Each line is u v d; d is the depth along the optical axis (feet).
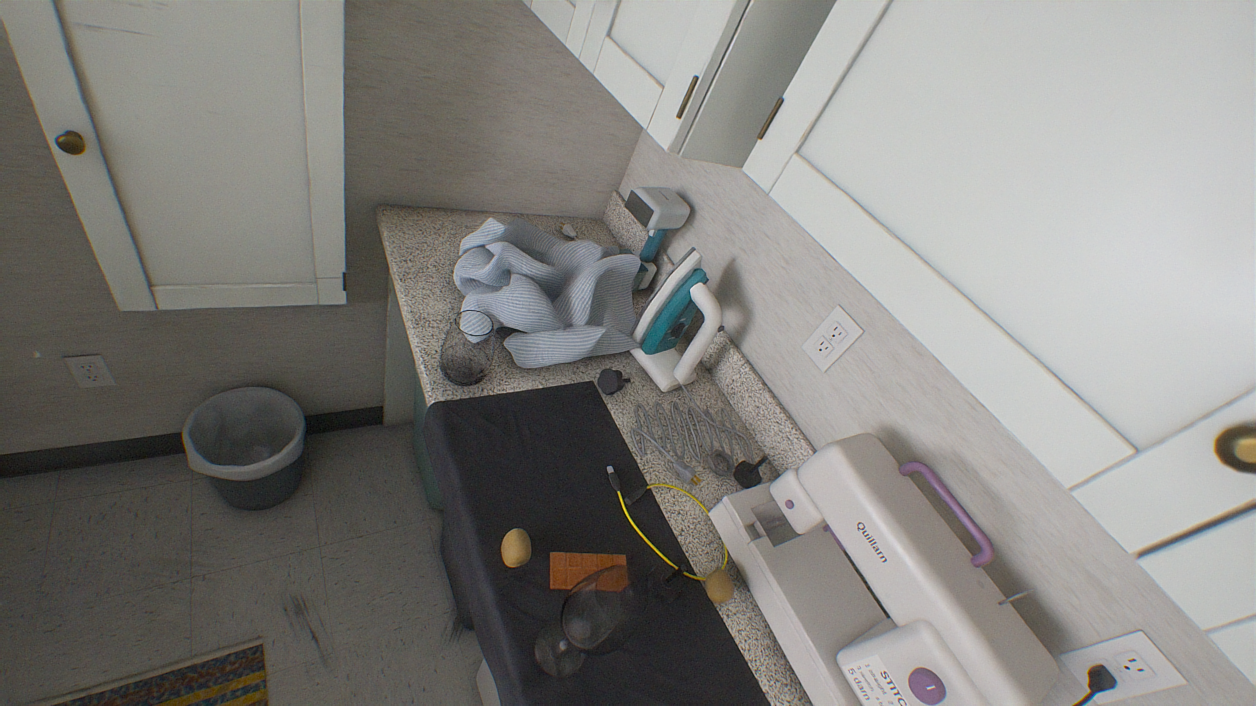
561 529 2.417
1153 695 1.810
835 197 1.683
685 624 2.310
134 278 2.769
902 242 1.520
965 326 1.385
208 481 4.535
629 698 1.999
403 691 4.014
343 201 3.008
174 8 2.029
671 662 2.163
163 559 3.984
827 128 1.706
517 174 4.007
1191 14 0.963
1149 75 1.031
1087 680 1.981
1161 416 1.072
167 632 3.671
